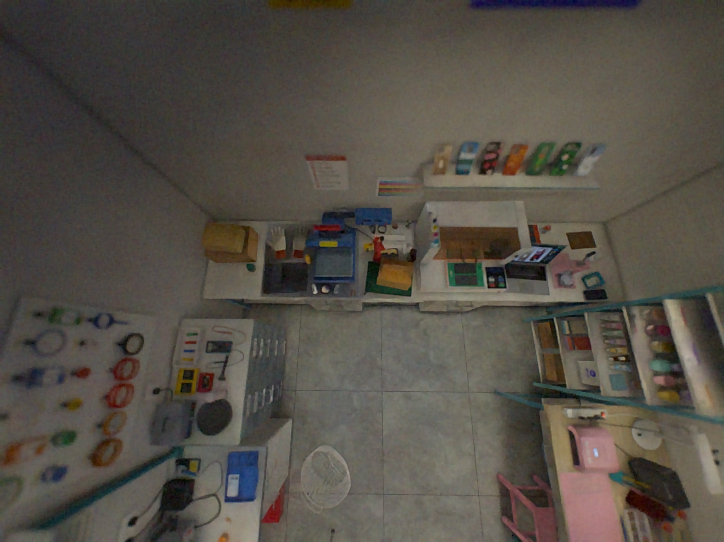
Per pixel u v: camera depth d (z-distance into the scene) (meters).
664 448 1.596
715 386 1.247
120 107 1.081
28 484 0.892
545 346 2.298
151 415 1.433
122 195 1.249
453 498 2.169
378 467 2.231
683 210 1.527
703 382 1.252
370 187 1.602
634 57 0.877
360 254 1.948
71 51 0.876
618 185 1.558
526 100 1.033
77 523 1.058
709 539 1.402
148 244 1.404
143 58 0.896
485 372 2.433
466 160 1.300
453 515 2.137
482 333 2.529
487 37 0.825
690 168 1.407
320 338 2.524
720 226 1.369
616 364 1.748
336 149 1.298
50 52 0.880
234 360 1.596
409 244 1.860
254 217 1.988
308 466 2.236
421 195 1.671
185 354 1.605
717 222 1.381
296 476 2.217
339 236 1.567
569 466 1.574
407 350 2.490
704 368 1.269
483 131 1.182
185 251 1.699
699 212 1.454
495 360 2.461
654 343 1.483
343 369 2.447
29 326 0.891
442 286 1.776
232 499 1.517
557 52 0.865
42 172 0.935
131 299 1.302
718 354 1.286
